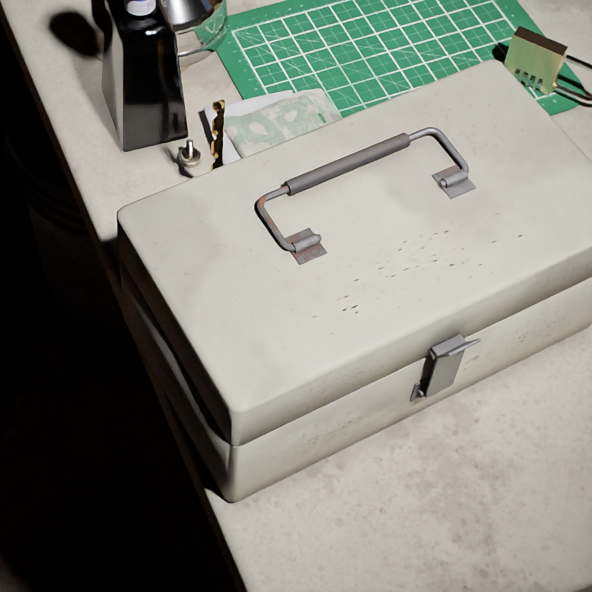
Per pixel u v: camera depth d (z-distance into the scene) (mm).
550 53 1054
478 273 807
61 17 1142
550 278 829
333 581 819
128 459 1679
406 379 835
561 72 1109
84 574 1579
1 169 1987
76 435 1699
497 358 893
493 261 813
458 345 814
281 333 775
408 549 833
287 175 854
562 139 881
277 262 808
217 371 757
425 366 835
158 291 800
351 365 771
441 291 797
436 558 830
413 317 785
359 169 859
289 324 779
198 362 773
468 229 829
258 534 837
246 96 1082
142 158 1040
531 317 866
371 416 854
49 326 1807
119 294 973
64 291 1736
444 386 853
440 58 1116
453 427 891
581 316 916
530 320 869
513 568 827
